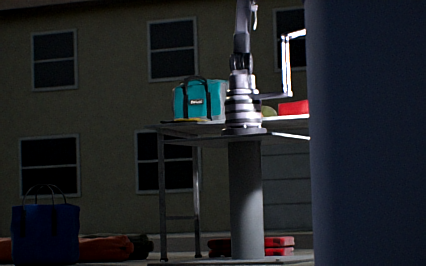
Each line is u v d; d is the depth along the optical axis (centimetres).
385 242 252.3
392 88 253.9
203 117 554.0
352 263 256.5
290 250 544.6
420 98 253.1
